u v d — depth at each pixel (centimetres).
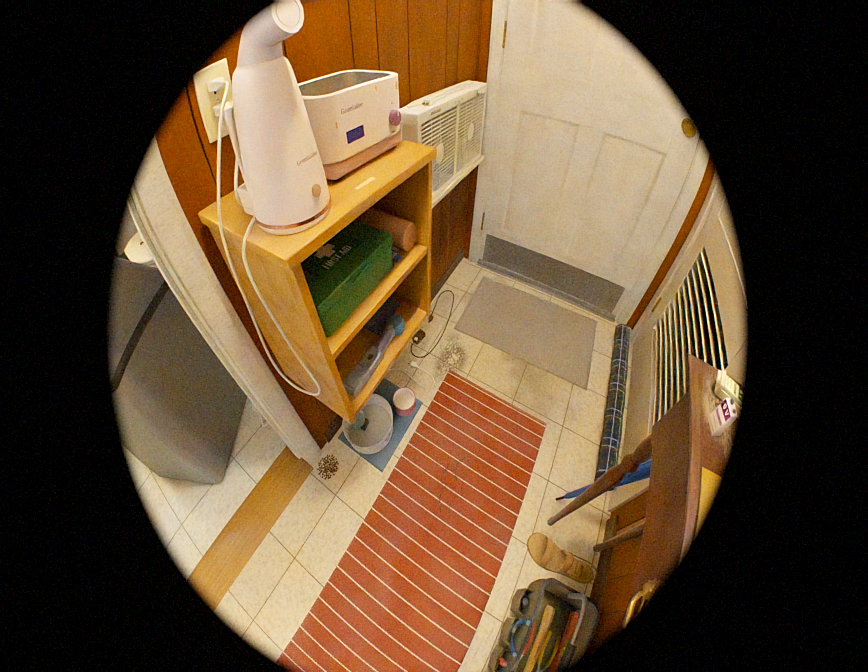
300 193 37.0
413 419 120.2
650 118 94.4
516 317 154.3
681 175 98.7
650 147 100.5
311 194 38.3
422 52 83.0
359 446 104.7
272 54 27.8
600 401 124.4
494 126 130.4
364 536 93.6
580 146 115.7
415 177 64.5
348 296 57.1
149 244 43.7
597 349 142.0
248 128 30.8
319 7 49.4
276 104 30.2
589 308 158.7
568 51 97.1
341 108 42.7
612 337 146.7
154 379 73.0
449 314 156.5
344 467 108.2
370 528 95.2
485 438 114.6
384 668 70.9
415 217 71.4
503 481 104.6
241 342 62.8
